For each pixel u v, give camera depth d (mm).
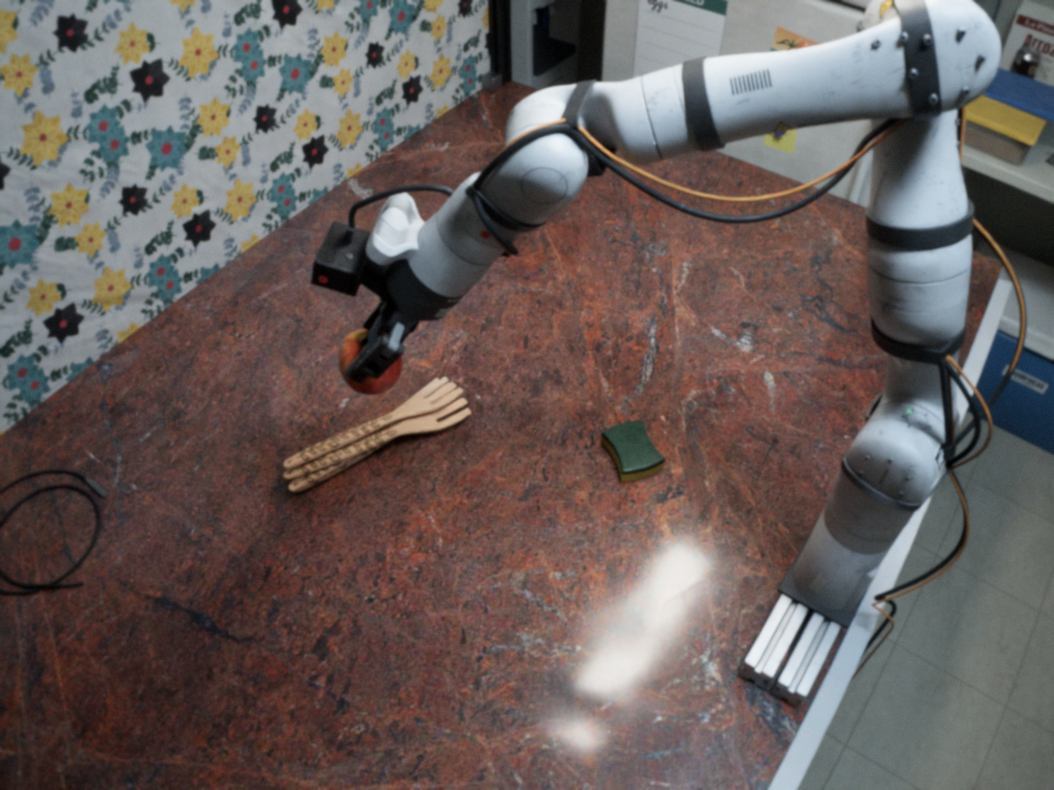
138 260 1375
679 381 1340
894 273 681
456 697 996
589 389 1331
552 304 1466
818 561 970
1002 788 1648
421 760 943
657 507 1179
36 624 1053
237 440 1268
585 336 1411
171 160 1340
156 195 1346
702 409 1300
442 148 1811
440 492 1201
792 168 1856
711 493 1193
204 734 960
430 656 1032
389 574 1111
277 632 1053
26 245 1178
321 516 1174
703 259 1546
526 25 2575
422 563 1123
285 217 1635
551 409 1304
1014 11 1958
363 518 1172
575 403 1311
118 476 1222
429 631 1055
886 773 1692
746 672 992
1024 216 2292
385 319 821
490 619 1066
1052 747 1700
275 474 1224
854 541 899
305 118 1557
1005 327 2118
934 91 552
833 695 988
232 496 1198
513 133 655
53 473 1225
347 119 1656
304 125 1563
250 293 1497
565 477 1216
